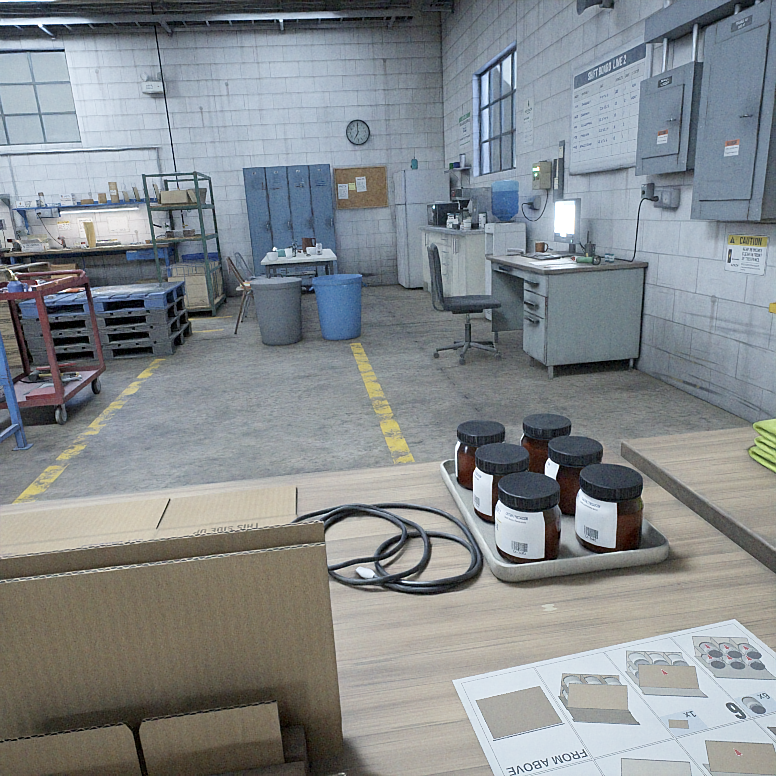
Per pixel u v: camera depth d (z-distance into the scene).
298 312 5.731
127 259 8.341
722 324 3.328
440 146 9.153
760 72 2.694
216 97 8.575
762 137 2.728
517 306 5.240
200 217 7.241
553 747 0.447
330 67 8.661
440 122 9.059
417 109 8.967
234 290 9.333
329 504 0.838
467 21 7.444
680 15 3.213
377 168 9.106
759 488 0.814
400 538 0.736
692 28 3.288
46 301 5.280
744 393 3.205
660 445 0.970
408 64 8.785
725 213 3.010
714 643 0.540
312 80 8.677
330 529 0.772
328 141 8.927
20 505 0.888
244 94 8.611
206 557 0.382
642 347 4.157
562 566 0.642
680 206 3.602
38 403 3.666
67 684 0.392
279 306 5.579
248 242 9.167
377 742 0.460
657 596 0.608
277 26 8.433
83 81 8.307
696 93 3.190
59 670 0.388
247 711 0.380
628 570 0.653
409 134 9.048
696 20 3.138
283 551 0.386
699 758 0.432
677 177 3.606
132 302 5.849
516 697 0.494
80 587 0.374
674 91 3.308
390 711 0.488
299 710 0.421
